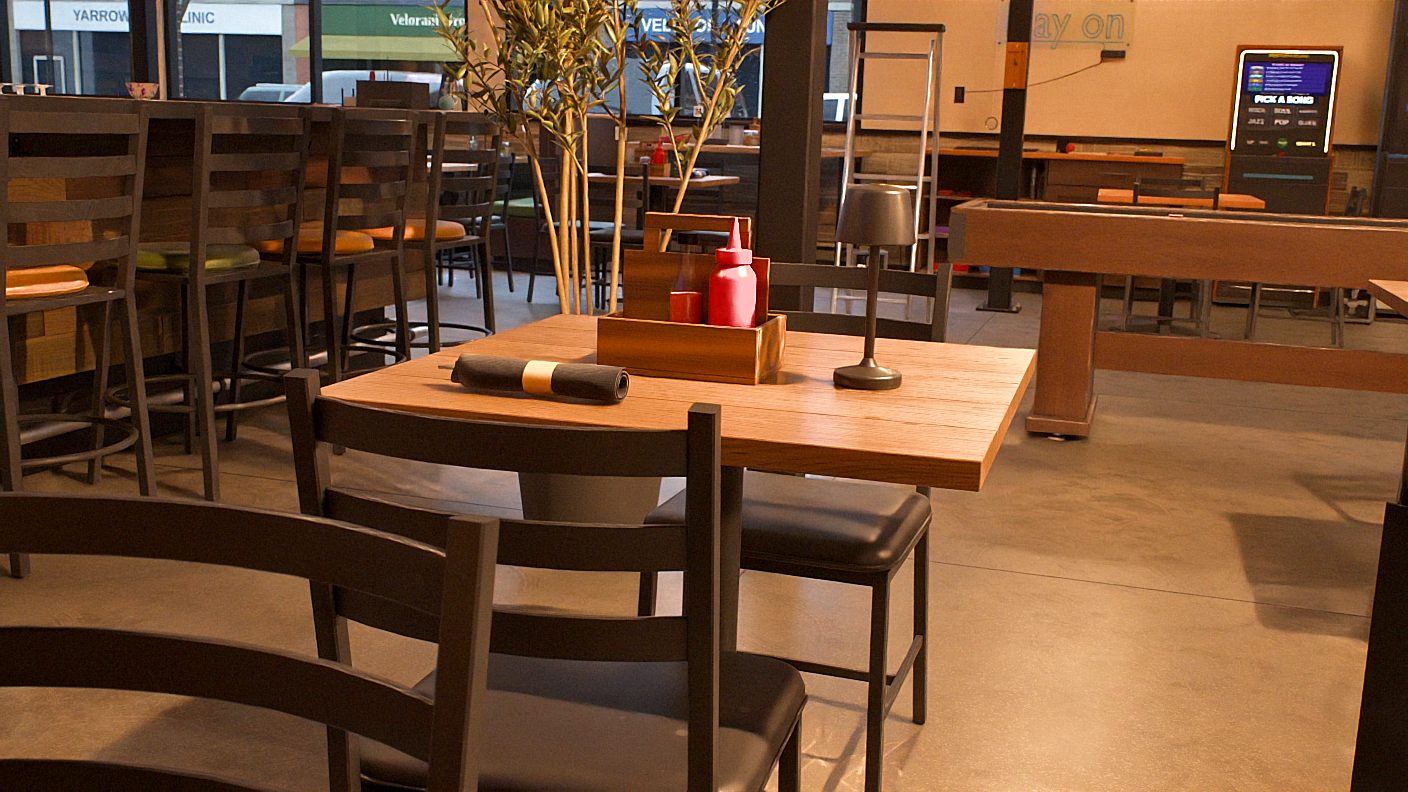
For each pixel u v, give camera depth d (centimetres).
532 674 155.8
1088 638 303.7
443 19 299.0
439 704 80.1
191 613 300.4
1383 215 867.5
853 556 208.6
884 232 168.5
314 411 123.3
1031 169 965.7
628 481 332.7
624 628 120.1
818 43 337.7
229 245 409.2
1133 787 235.3
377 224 443.7
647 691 152.3
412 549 82.2
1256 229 463.5
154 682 90.4
